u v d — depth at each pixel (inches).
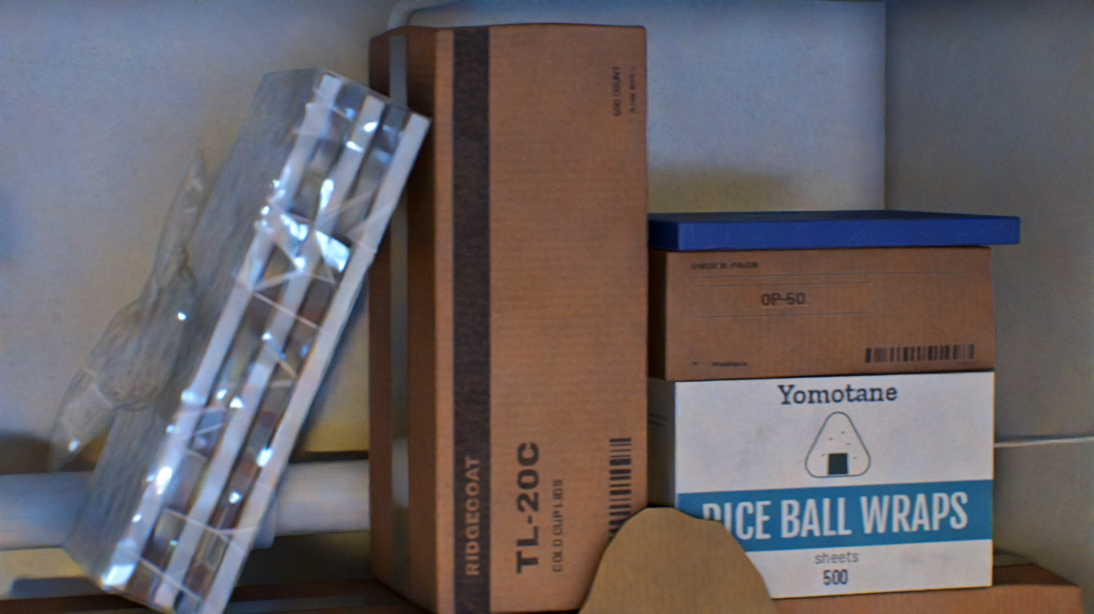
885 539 78.83
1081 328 84.69
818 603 78.32
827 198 97.61
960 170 92.47
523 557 75.15
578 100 74.82
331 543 92.04
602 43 75.02
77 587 89.14
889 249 78.38
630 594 75.72
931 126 94.54
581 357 75.27
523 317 74.59
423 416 75.20
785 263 77.25
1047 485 87.05
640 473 76.23
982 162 90.89
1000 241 79.42
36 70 87.58
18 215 87.69
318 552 91.90
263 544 82.28
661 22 94.95
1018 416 88.84
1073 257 85.08
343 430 91.93
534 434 74.94
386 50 78.28
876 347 78.47
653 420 78.51
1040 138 86.97
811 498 78.01
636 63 75.42
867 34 97.73
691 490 76.84
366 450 92.25
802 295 77.46
